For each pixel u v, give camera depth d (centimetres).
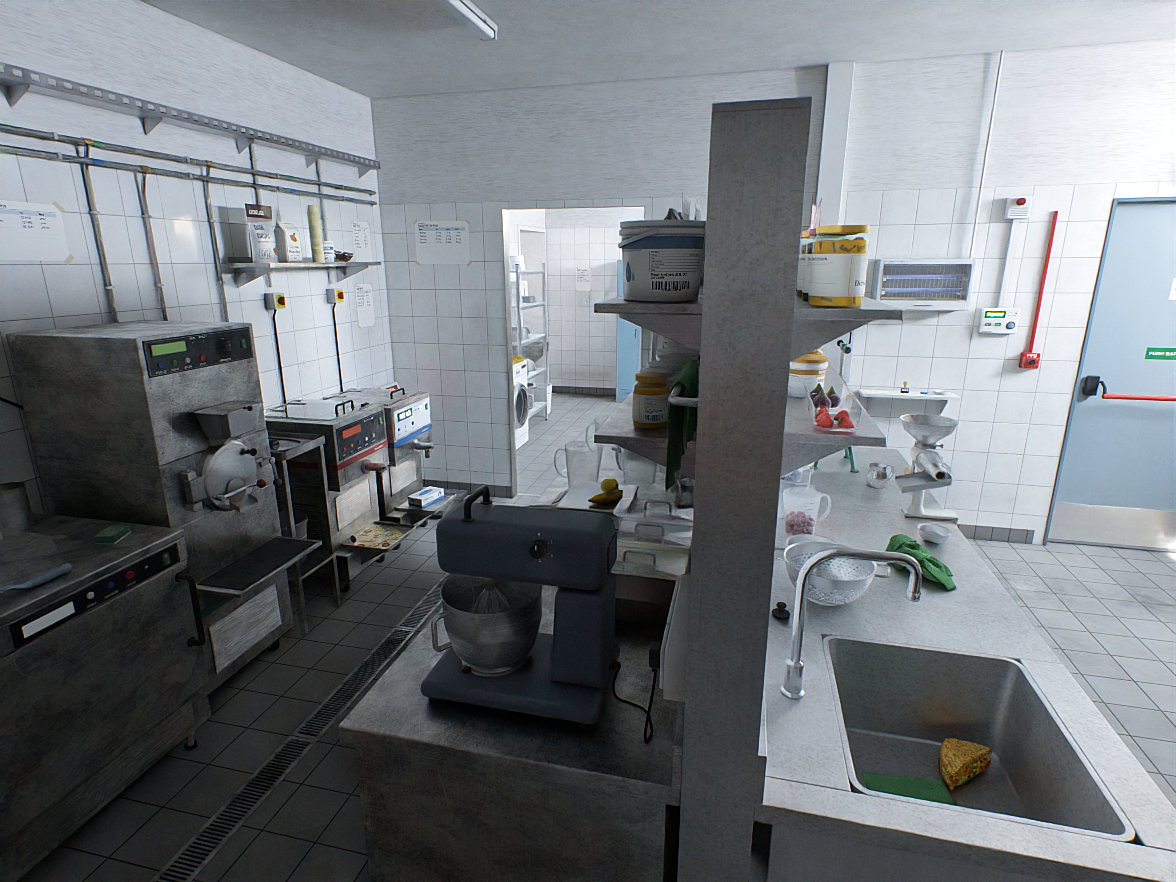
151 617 219.8
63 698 192.6
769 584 101.5
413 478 440.4
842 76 377.9
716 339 93.7
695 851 118.4
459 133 446.4
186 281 316.0
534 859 130.3
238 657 278.8
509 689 135.4
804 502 251.5
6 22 235.6
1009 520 424.6
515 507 139.5
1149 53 346.9
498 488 510.7
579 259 856.3
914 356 412.8
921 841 107.2
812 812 111.3
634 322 145.9
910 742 162.5
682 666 113.9
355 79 407.7
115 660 208.0
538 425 733.7
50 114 251.6
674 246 142.2
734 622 104.6
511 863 132.1
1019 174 374.4
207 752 249.2
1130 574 384.4
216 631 266.4
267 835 213.2
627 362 829.2
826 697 140.1
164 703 227.2
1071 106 360.6
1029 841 105.8
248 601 282.4
